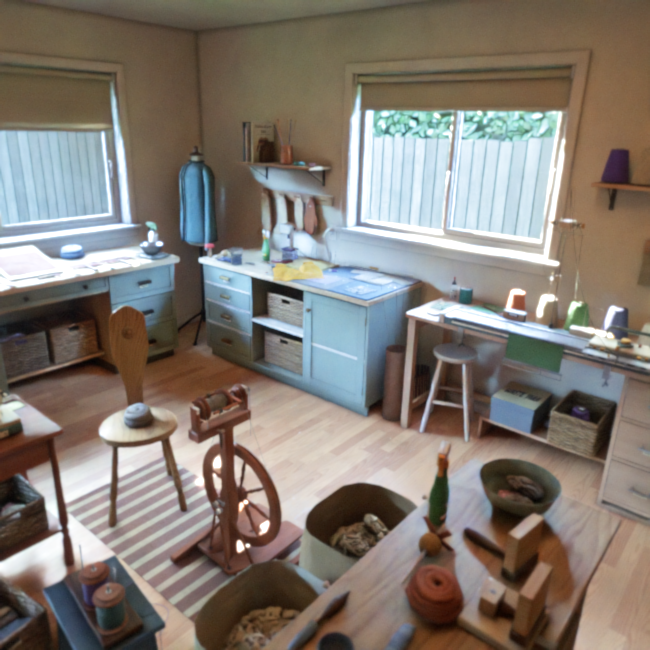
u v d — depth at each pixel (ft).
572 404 10.661
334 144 12.798
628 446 8.572
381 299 10.975
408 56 11.129
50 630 6.138
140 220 14.805
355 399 11.588
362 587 4.224
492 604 3.872
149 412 8.415
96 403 11.950
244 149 13.610
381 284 11.580
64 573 7.468
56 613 5.677
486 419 10.781
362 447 10.580
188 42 14.668
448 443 4.803
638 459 8.523
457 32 10.393
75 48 12.570
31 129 12.385
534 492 5.060
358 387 11.454
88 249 13.896
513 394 10.670
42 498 7.210
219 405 6.625
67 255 12.816
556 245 10.117
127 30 13.370
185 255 16.169
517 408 10.288
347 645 3.675
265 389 12.782
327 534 6.815
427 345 12.484
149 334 13.585
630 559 7.979
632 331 8.364
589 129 9.370
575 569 4.453
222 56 14.397
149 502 8.884
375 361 11.409
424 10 10.695
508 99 10.249
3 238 12.587
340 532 6.468
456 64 10.508
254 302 13.054
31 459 6.835
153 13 12.512
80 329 12.847
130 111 13.896
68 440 10.551
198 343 15.329
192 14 12.506
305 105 13.063
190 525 8.403
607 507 9.020
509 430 11.317
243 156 13.688
